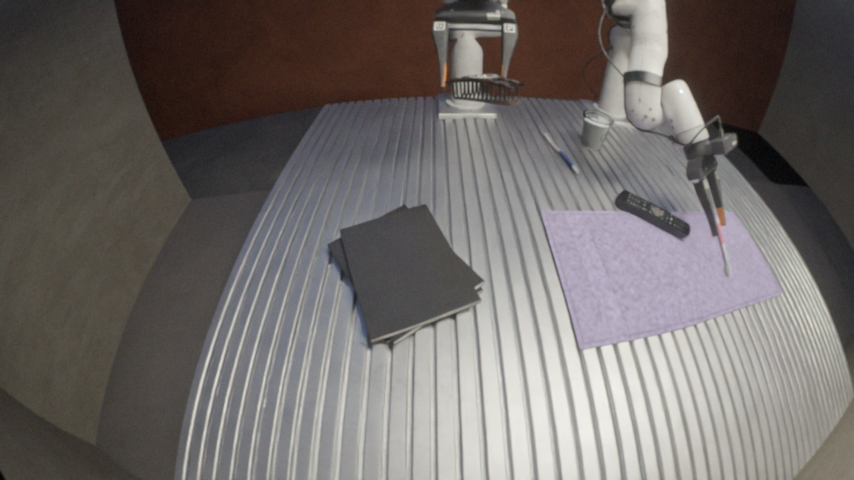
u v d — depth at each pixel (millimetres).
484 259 547
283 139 2475
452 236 571
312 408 353
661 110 496
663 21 431
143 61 2056
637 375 366
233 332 434
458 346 423
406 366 402
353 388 377
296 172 731
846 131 1204
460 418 356
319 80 2712
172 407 885
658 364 372
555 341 420
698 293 447
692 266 492
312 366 397
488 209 619
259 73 2550
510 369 395
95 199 963
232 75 2501
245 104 2766
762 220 585
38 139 478
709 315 412
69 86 620
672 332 410
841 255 1262
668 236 550
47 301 550
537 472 292
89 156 887
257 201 1855
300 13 2194
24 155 393
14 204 353
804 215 1711
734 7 1829
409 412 366
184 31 2002
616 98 868
